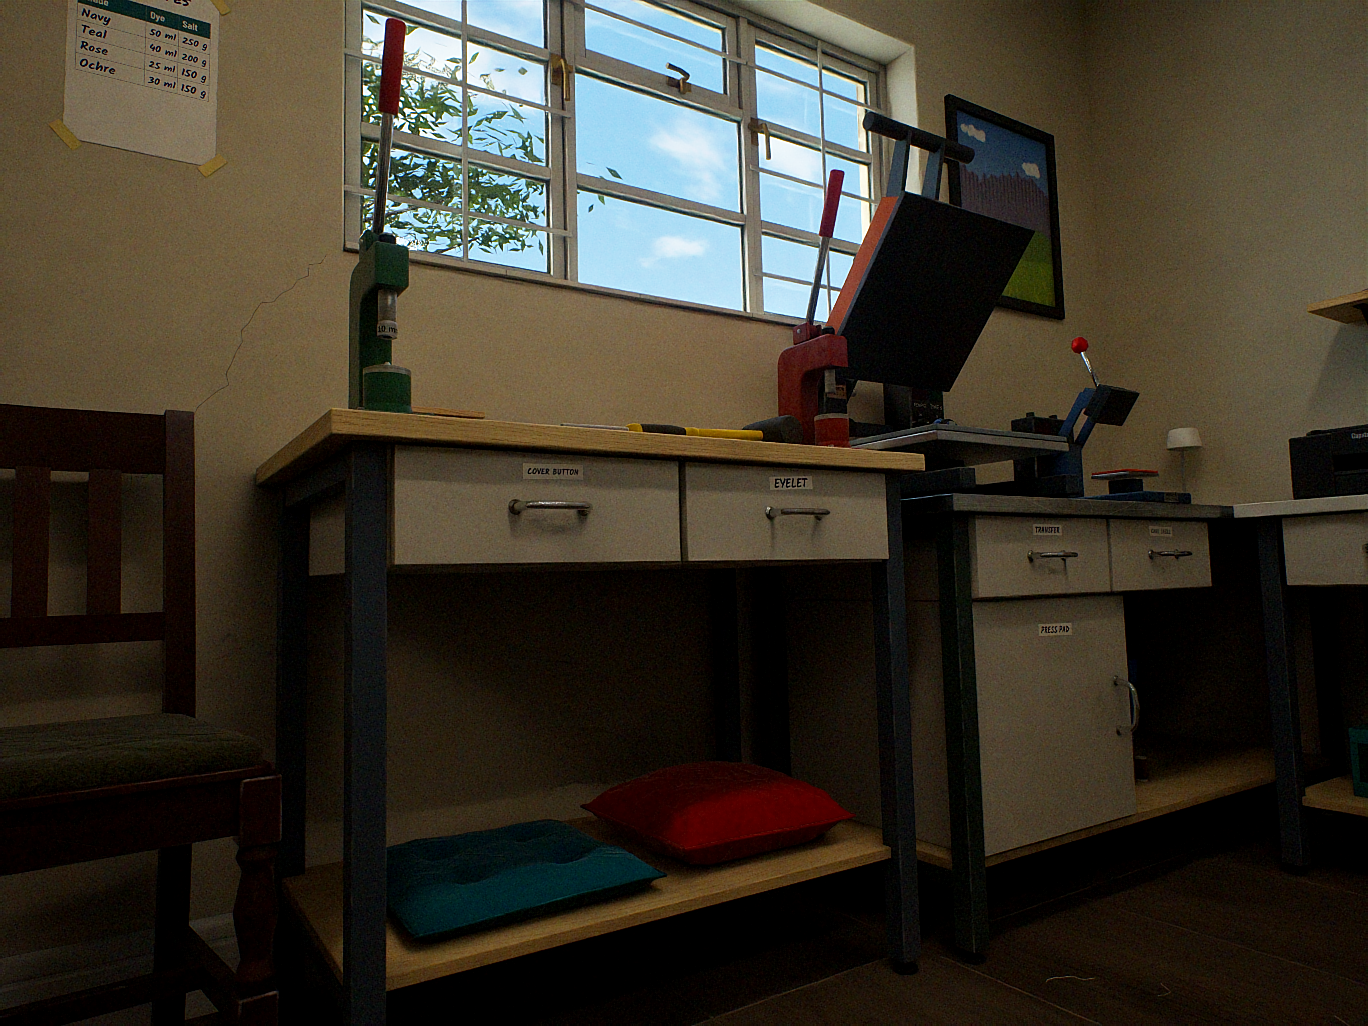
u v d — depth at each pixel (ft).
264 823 3.286
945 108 8.322
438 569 3.883
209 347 4.839
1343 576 5.933
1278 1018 4.224
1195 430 8.334
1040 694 5.397
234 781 3.268
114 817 3.041
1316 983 4.567
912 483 5.395
